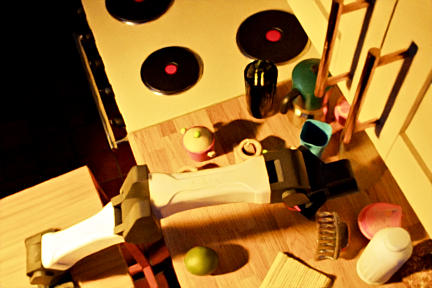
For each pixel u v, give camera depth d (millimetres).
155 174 818
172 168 1236
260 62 1164
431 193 562
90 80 1525
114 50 1400
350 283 1091
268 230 1153
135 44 1405
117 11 1450
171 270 2060
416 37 482
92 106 2426
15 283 1120
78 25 2650
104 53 1398
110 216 889
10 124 2410
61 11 2699
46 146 2346
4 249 1155
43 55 2578
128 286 1102
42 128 2391
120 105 1321
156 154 1255
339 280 1095
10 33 2653
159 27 1426
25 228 1174
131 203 863
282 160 811
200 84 1334
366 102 635
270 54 1353
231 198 821
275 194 807
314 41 726
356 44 605
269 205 1179
